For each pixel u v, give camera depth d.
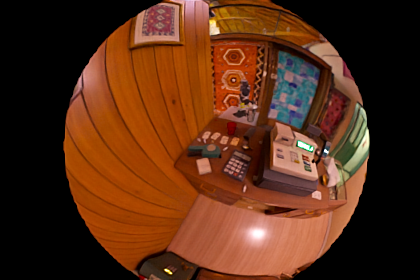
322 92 0.739
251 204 0.802
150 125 0.351
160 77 0.295
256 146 0.680
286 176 0.373
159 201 0.496
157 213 0.475
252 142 0.711
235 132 0.803
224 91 1.810
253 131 0.768
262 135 0.768
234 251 0.612
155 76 0.269
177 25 0.141
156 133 0.402
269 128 2.166
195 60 0.429
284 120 1.899
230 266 0.413
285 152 0.427
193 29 0.235
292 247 0.377
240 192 0.453
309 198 0.326
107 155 0.169
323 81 0.583
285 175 0.378
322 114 0.962
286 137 0.425
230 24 1.923
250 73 1.310
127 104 0.211
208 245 0.700
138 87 0.225
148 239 0.330
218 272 0.328
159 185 0.487
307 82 0.956
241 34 0.710
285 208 0.540
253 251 0.564
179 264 0.321
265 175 0.395
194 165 0.586
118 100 0.167
